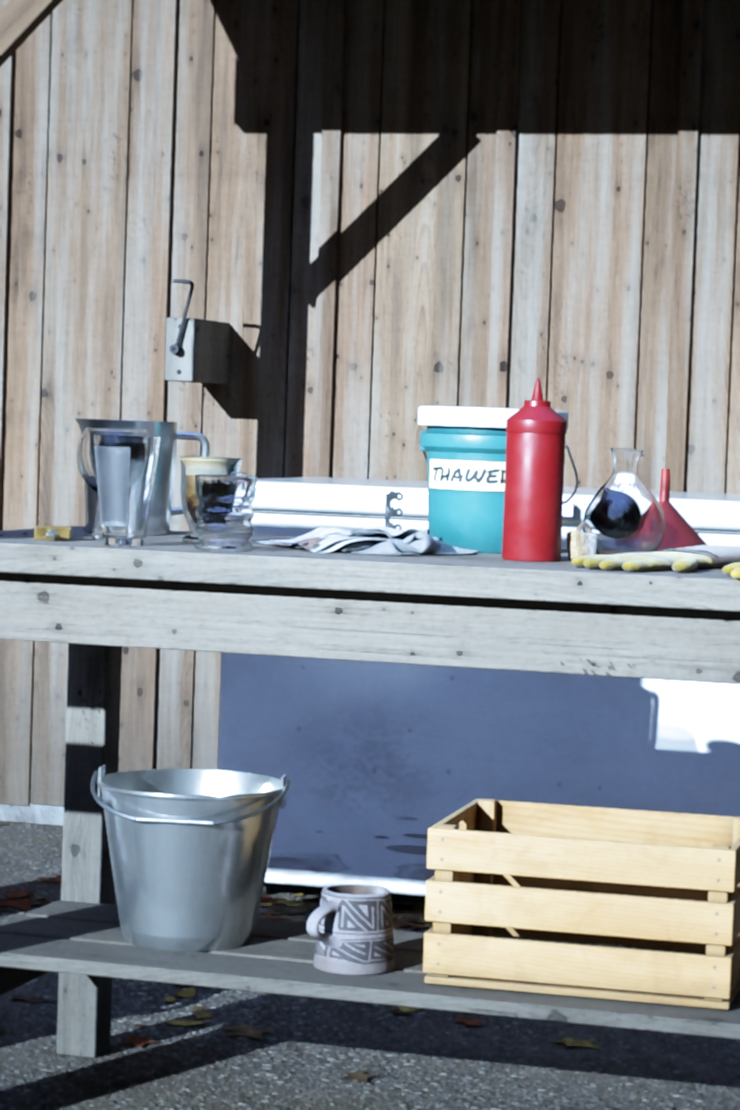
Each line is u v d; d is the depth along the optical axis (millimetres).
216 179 6007
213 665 6054
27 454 6164
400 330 5898
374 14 5887
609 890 3659
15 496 6177
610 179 5751
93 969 3513
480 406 5853
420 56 5861
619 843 3358
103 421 3762
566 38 5767
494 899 3401
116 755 3986
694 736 5036
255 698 5284
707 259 5698
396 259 5894
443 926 3429
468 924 3654
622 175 5743
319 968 3501
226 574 3335
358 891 3566
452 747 5172
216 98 6000
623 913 3360
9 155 6136
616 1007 3343
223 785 3796
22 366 6159
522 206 5809
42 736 6181
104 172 6083
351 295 5927
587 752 5096
